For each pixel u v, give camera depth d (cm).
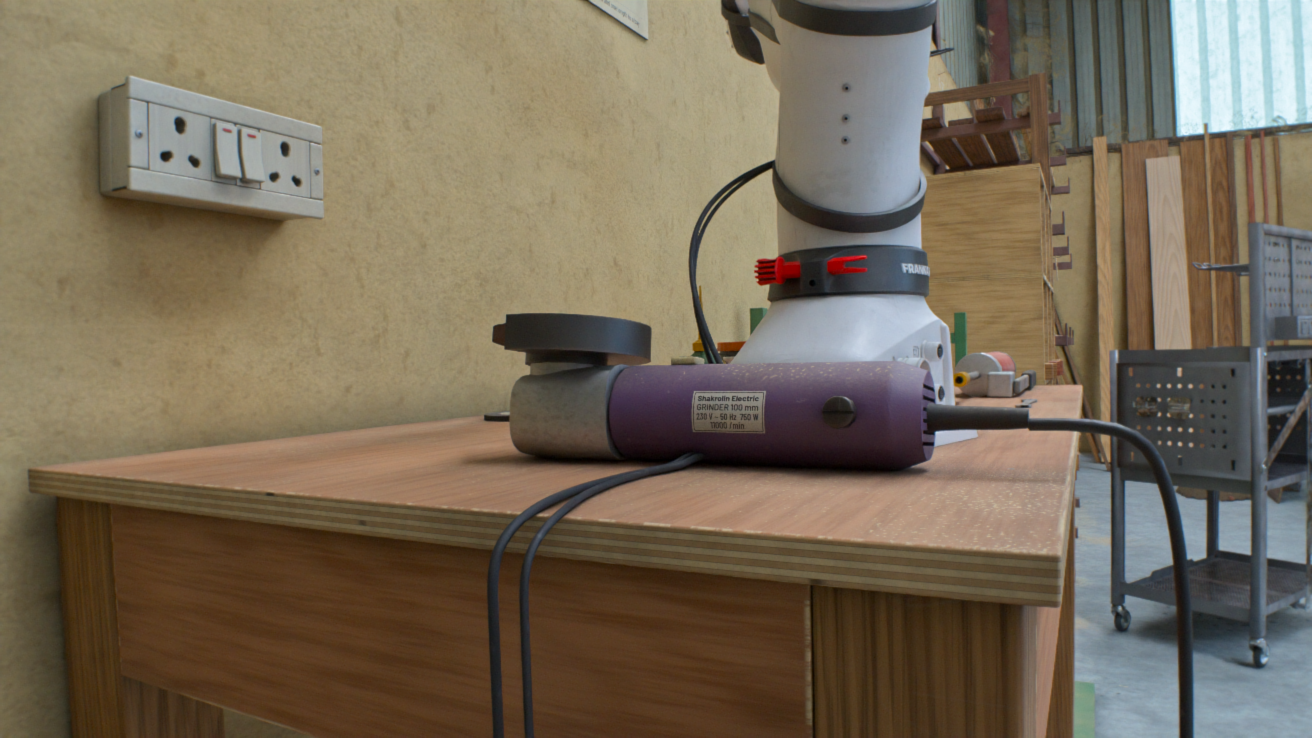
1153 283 617.3
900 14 53.6
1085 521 414.0
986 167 392.4
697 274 158.4
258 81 74.6
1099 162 656.9
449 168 97.5
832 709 30.7
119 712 54.0
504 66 106.9
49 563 58.4
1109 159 662.1
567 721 36.4
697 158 159.3
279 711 45.8
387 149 88.8
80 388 60.7
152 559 51.2
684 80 154.8
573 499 36.4
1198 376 227.0
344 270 83.5
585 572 35.7
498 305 105.4
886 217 58.3
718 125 168.6
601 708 35.5
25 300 57.3
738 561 31.0
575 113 121.7
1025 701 28.3
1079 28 677.3
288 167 71.8
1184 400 230.3
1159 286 614.7
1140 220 641.7
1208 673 216.5
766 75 194.5
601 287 127.5
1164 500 38.8
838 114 58.4
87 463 58.3
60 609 59.0
